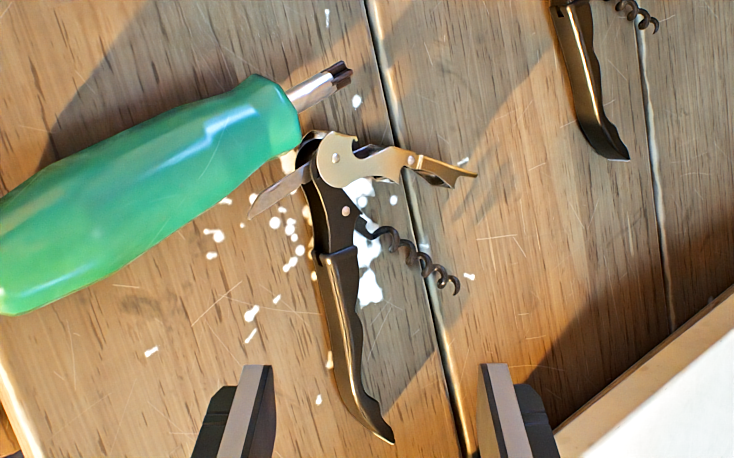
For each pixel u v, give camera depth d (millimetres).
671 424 315
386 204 293
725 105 427
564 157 353
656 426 309
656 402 307
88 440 235
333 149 256
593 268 376
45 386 226
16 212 190
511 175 333
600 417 301
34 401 224
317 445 288
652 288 408
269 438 186
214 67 245
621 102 373
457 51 306
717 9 411
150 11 230
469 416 336
